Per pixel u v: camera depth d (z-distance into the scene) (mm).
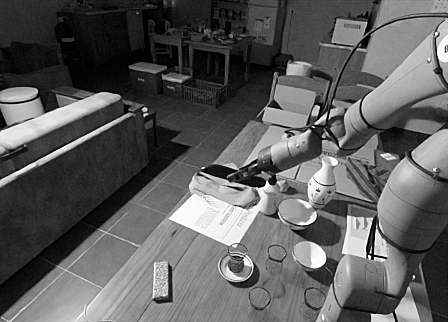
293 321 753
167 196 2269
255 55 5766
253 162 744
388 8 2999
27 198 1509
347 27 3437
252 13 5389
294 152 647
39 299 1499
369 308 491
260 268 888
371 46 3230
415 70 338
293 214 1089
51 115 1715
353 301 493
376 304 482
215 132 3259
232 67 5697
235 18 5976
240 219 1064
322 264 870
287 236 1008
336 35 3525
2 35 4082
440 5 2826
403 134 3554
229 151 1477
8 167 1437
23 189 1475
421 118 3395
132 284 813
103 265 1699
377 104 426
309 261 917
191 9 6531
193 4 6456
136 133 2266
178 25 6847
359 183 1288
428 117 3360
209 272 864
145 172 2521
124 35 5510
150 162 2658
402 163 398
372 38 3188
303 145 630
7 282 1567
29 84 2748
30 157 1533
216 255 919
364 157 1494
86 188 1893
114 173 2121
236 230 1016
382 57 3241
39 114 2431
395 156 1550
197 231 1000
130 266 862
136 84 4143
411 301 823
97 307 750
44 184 1584
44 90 2479
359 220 1078
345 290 495
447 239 2068
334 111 582
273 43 5574
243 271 869
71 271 1650
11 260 1517
